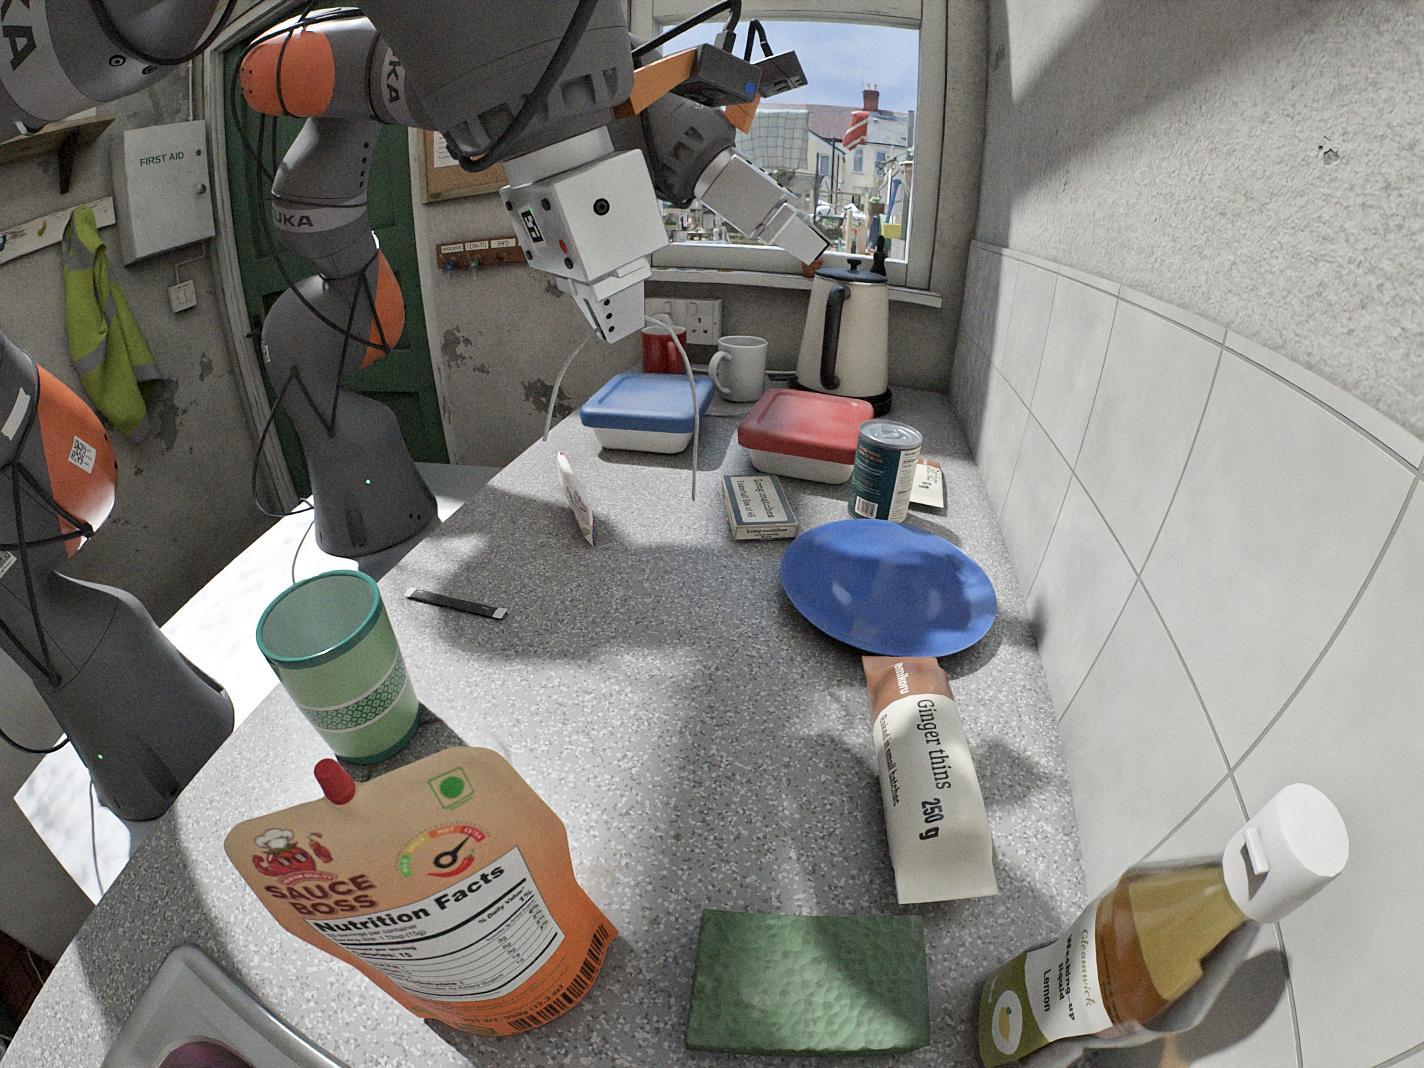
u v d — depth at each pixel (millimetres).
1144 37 216
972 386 797
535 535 570
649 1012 212
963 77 688
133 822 365
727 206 393
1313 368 140
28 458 230
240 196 1163
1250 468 182
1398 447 89
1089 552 360
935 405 938
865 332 807
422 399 1402
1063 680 367
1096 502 357
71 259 728
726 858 290
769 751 356
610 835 301
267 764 310
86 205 733
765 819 312
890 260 937
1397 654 84
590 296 267
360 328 699
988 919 244
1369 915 59
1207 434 219
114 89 97
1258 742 149
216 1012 154
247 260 1284
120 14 64
